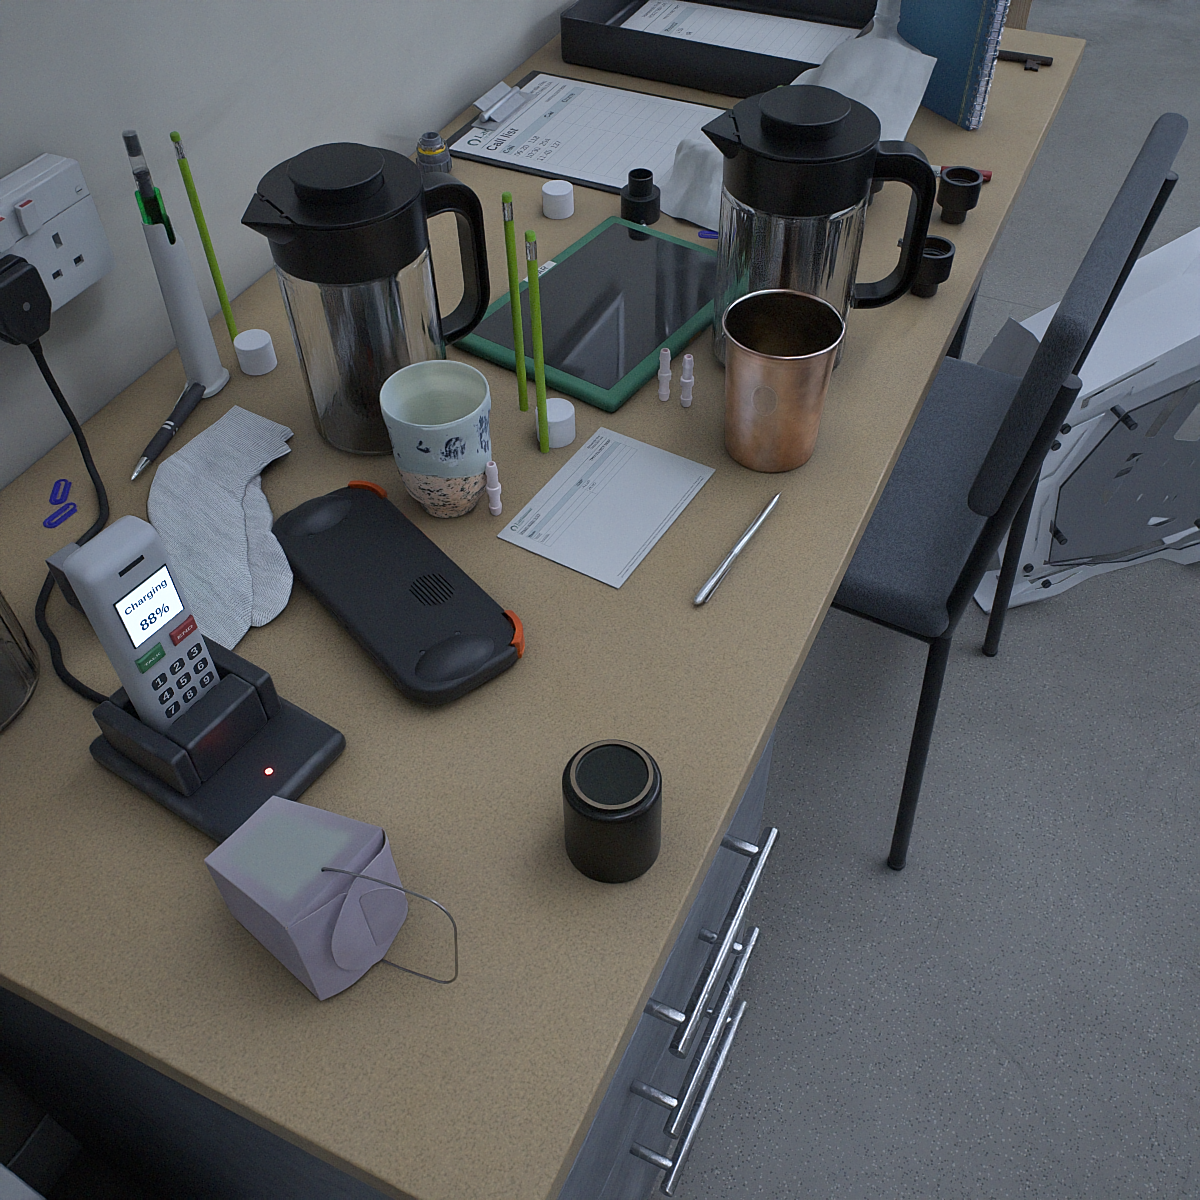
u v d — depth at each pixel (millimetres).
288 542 817
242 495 866
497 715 739
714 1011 847
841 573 839
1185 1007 1358
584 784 622
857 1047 1332
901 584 1176
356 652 777
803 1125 1274
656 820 634
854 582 1183
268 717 712
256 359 979
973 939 1419
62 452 925
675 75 1354
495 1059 591
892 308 1043
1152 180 1040
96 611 602
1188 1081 1300
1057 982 1380
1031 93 1335
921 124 1287
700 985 709
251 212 776
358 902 589
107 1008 612
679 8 1509
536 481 892
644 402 956
